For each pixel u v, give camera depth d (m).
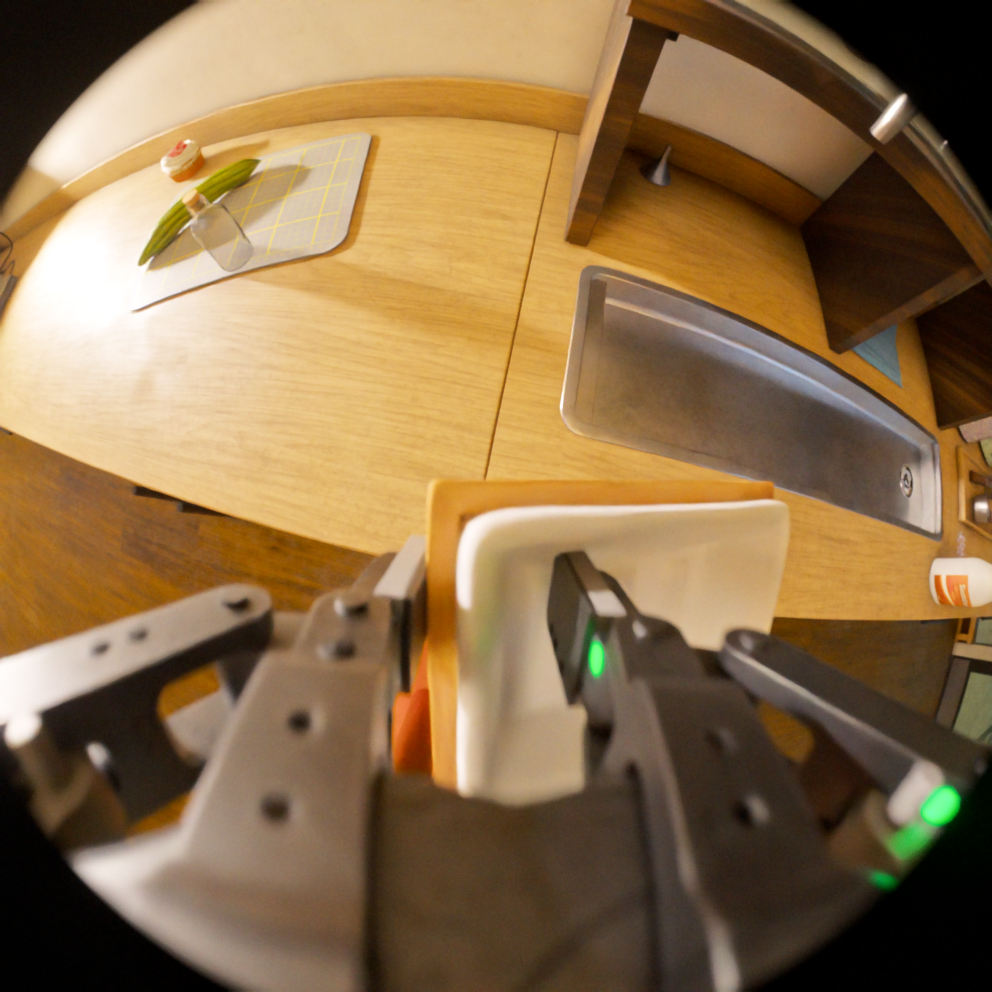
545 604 0.104
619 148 0.184
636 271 0.301
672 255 0.306
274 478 0.266
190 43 0.128
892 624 1.183
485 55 0.235
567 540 0.077
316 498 0.265
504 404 0.279
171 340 0.276
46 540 1.044
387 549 0.264
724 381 0.326
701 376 0.325
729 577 0.119
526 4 0.160
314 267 0.289
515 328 0.288
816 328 0.309
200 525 1.118
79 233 0.295
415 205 0.301
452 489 0.078
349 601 0.053
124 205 0.301
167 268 0.282
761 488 0.115
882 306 0.215
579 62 0.227
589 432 0.278
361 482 0.268
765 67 0.077
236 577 1.105
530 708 0.109
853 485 0.323
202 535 1.114
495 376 0.282
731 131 0.253
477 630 0.071
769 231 0.325
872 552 0.281
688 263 0.306
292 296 0.284
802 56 0.057
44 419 0.257
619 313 0.328
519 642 0.105
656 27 0.084
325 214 0.293
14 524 1.026
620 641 0.052
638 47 0.101
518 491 0.083
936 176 0.061
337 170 0.302
